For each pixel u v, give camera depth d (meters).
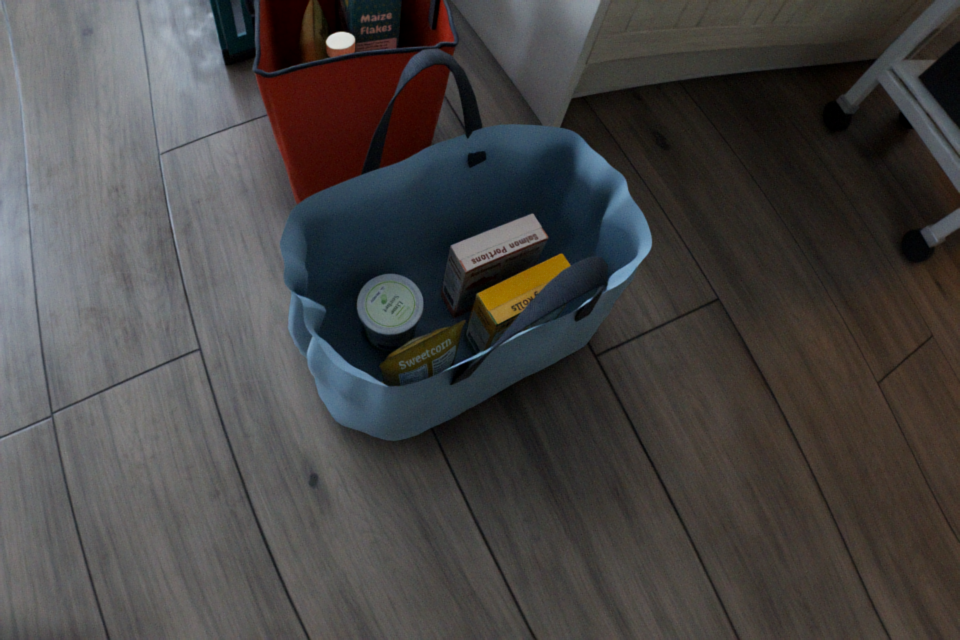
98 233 0.700
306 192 0.682
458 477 0.667
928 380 0.858
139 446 0.608
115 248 0.696
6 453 0.566
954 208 1.078
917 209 1.040
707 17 0.742
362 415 0.535
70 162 0.735
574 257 0.739
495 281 0.690
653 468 0.710
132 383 0.635
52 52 0.813
